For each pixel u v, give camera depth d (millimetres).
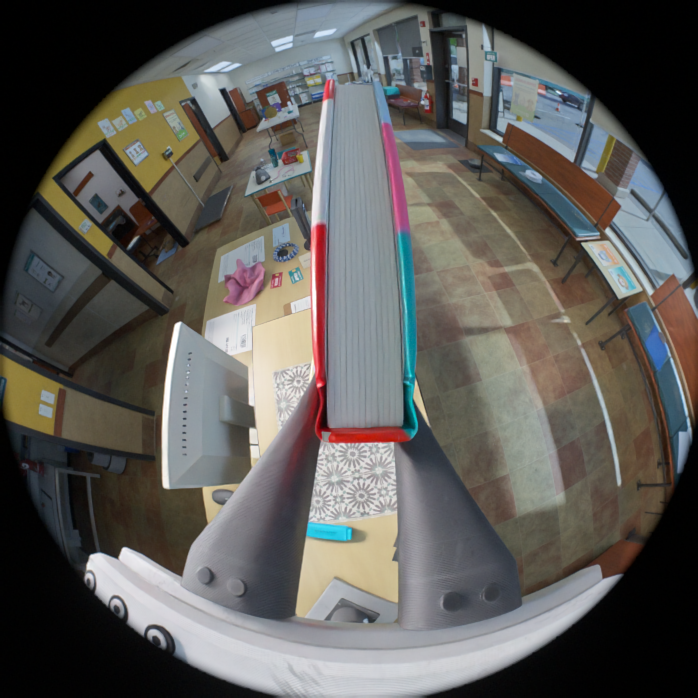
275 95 3668
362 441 53
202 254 2576
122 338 2408
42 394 674
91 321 1965
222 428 487
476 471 1191
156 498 1455
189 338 473
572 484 969
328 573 307
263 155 3772
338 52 4213
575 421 1122
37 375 656
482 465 1197
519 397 1294
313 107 5570
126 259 1668
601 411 1077
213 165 3608
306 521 57
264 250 1117
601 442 998
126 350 2277
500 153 1715
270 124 2735
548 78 682
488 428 1273
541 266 1609
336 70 4980
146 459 1504
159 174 2069
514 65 871
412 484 53
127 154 1390
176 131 2249
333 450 398
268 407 453
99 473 1666
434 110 2763
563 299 1457
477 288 1647
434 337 1569
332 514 353
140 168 1684
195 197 3004
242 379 624
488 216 1927
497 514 1050
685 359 507
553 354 1332
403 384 64
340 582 289
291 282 984
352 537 331
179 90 1983
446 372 1464
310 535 330
